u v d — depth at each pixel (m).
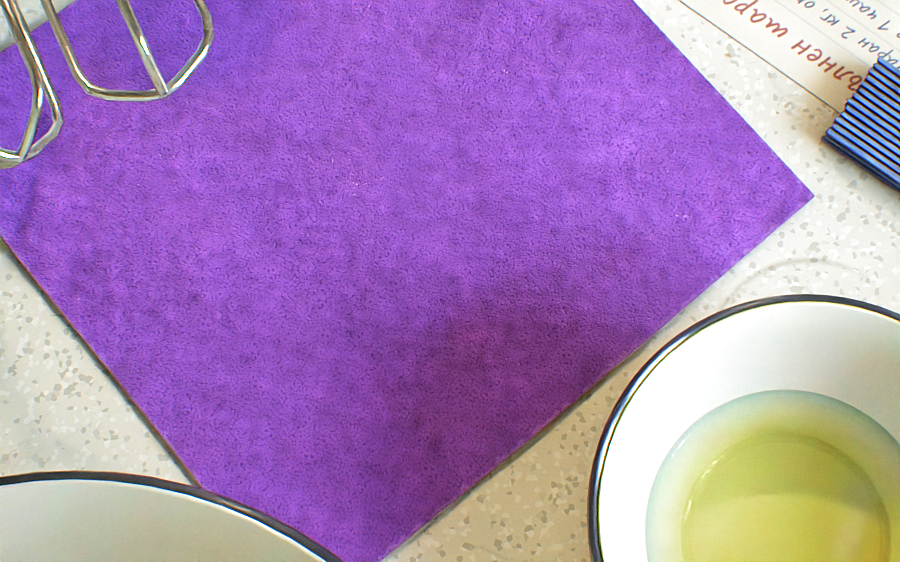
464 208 0.618
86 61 0.634
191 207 0.619
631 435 0.563
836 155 0.624
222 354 0.606
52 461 0.600
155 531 0.518
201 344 0.607
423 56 0.633
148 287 0.612
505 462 0.598
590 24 0.635
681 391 0.576
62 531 0.521
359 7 0.638
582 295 0.609
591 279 0.611
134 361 0.605
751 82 0.632
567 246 0.614
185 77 0.473
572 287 0.610
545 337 0.605
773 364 0.582
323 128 0.626
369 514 0.591
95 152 0.625
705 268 0.611
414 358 0.604
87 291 0.612
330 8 0.638
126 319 0.609
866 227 0.617
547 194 0.619
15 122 0.627
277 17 0.638
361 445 0.597
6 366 0.608
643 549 0.574
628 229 0.615
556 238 0.614
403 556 0.590
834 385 0.584
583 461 0.598
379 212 0.618
